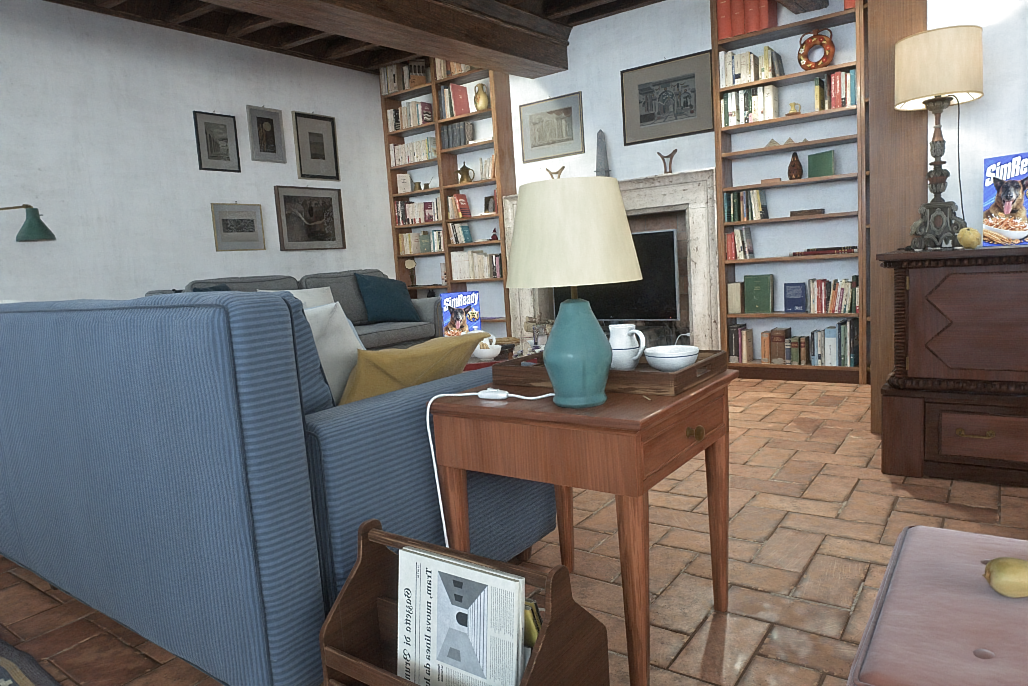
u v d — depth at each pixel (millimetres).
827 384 3947
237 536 1153
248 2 3093
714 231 4284
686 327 5038
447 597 1039
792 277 4213
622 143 4767
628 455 1147
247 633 1178
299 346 1403
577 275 1122
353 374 1625
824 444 2786
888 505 2104
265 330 1144
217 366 1112
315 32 4666
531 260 1155
